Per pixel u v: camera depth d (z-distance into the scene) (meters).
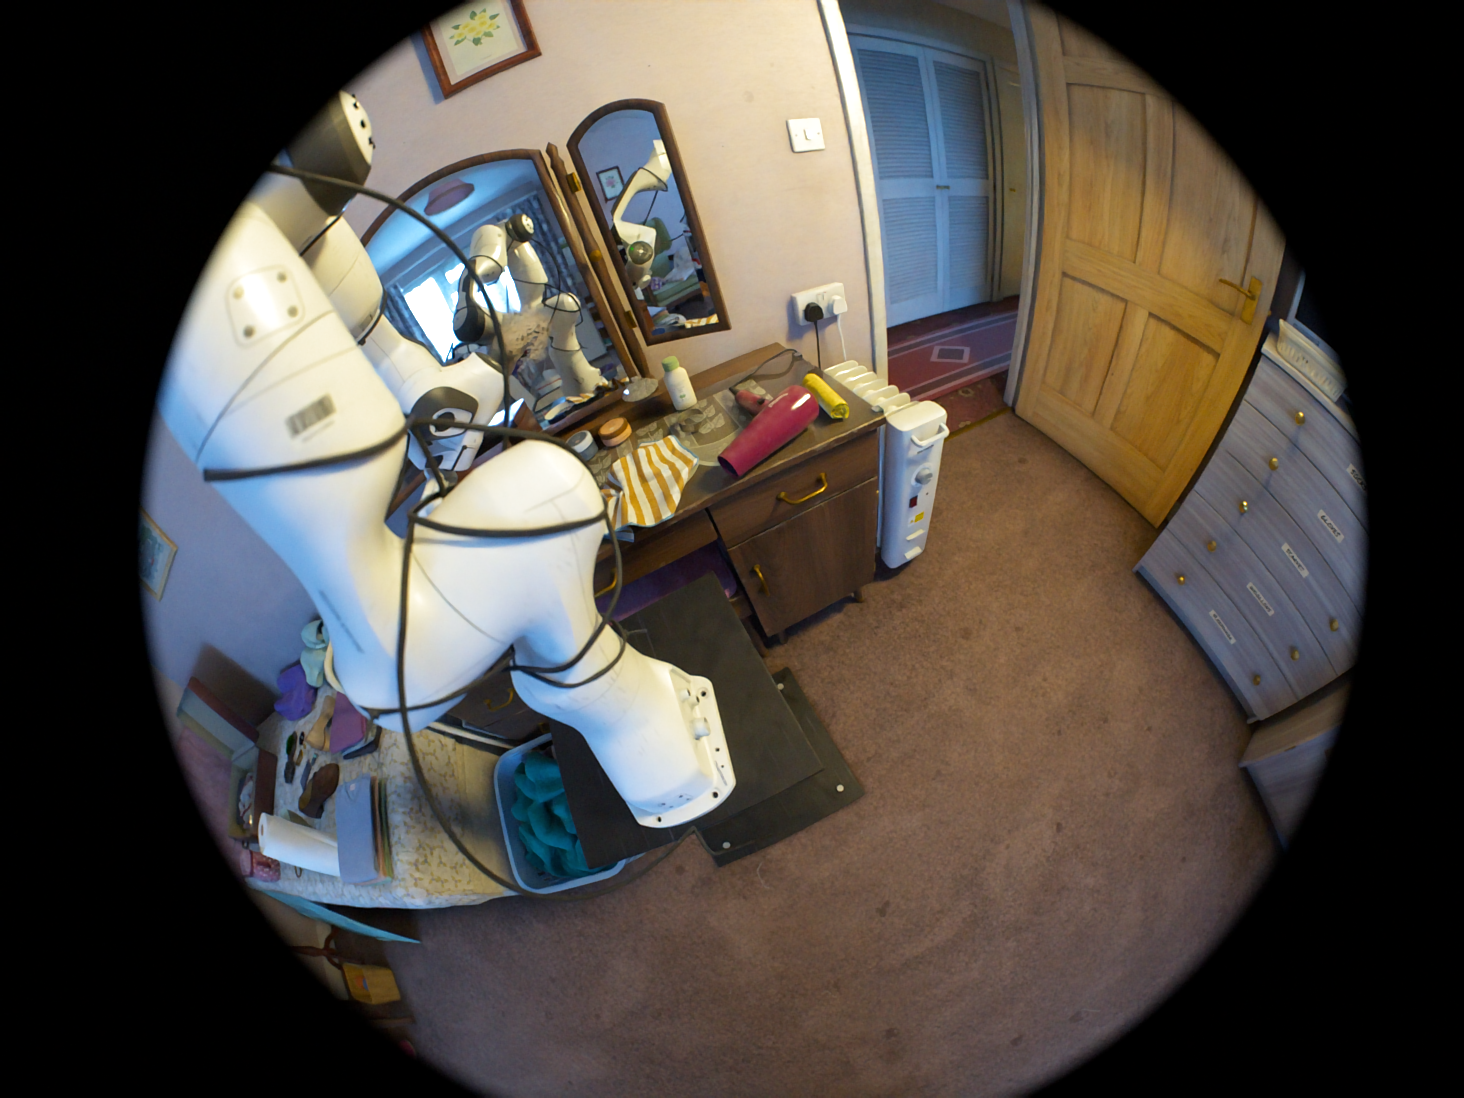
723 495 0.640
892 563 1.189
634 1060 0.435
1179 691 0.732
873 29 0.798
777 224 0.732
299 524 0.100
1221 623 0.649
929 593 1.213
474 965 0.621
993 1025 0.363
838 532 0.869
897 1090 0.286
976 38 0.785
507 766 0.909
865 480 0.790
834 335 1.013
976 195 1.776
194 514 0.337
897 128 1.352
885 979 0.557
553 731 0.500
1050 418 1.426
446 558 0.190
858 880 0.757
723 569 0.894
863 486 0.793
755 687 0.488
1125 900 0.452
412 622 0.170
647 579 0.917
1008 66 0.930
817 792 0.922
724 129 0.526
